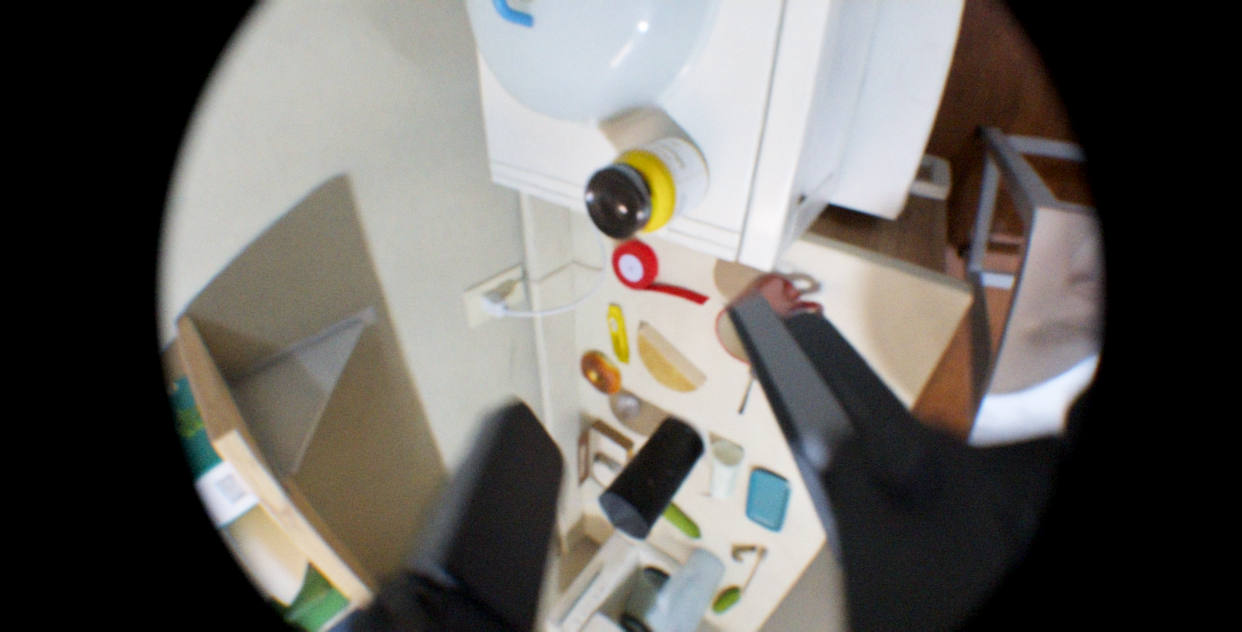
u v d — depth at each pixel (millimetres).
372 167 452
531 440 80
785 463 669
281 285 410
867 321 490
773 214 302
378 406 566
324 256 440
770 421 650
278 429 352
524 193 623
